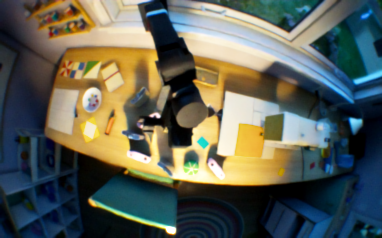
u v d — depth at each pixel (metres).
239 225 1.325
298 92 0.748
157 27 0.259
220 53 0.666
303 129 0.415
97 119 0.657
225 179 0.663
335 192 0.726
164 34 0.252
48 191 0.791
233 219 1.333
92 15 0.416
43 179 0.708
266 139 0.507
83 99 0.637
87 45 0.682
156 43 0.248
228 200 1.365
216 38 0.498
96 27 0.510
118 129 0.659
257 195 1.386
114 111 0.668
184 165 0.625
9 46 0.307
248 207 1.364
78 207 1.175
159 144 0.664
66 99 0.647
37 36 0.447
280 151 0.696
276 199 1.176
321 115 0.742
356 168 0.684
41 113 0.914
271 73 0.723
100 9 0.379
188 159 0.664
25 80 0.622
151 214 0.501
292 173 0.686
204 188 1.369
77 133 0.639
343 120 0.745
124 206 0.492
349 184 0.596
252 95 0.720
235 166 0.673
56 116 0.630
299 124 0.418
